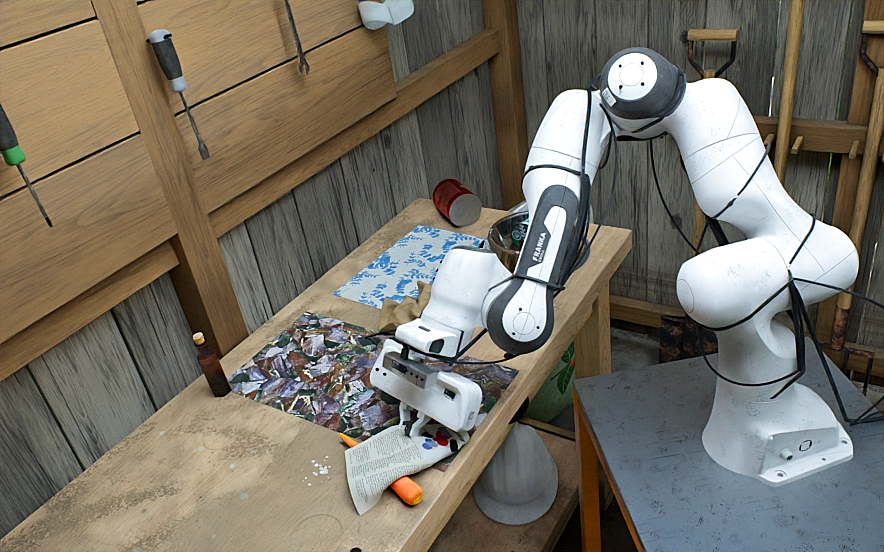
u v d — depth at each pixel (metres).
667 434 1.265
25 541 1.167
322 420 1.303
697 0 2.019
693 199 2.325
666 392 1.351
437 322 1.153
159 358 1.488
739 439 1.152
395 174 2.060
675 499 1.149
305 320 1.582
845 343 2.282
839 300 2.048
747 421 1.130
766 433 1.120
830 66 1.925
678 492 1.159
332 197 1.854
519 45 2.371
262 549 1.084
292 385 1.400
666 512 1.131
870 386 2.376
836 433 1.159
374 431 1.259
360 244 1.985
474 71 2.322
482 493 1.893
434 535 1.256
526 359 1.364
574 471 1.935
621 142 2.359
